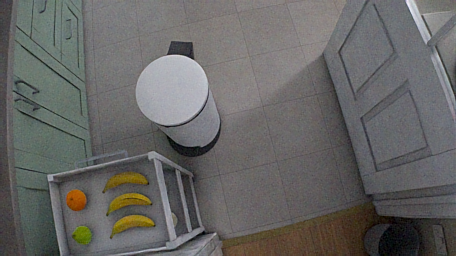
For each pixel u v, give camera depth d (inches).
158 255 47.55
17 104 42.39
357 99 62.85
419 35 36.62
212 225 68.83
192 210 65.88
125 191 42.18
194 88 51.06
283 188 70.28
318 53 77.51
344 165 71.01
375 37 49.20
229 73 76.86
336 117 73.64
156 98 50.83
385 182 57.14
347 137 72.48
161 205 41.65
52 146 51.37
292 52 77.72
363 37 53.58
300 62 77.05
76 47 69.84
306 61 77.08
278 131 73.27
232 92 75.73
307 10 80.47
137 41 79.75
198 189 70.75
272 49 78.04
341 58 66.92
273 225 68.47
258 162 71.78
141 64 78.17
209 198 70.23
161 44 79.28
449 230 46.56
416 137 43.63
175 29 80.16
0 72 39.89
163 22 80.79
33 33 49.98
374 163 61.53
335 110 74.04
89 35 80.86
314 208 69.03
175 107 50.41
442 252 48.73
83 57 72.68
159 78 51.60
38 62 51.20
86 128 67.20
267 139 72.92
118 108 75.67
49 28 57.04
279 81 76.05
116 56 78.98
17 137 40.94
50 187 40.18
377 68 51.61
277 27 79.45
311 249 66.94
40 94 49.97
